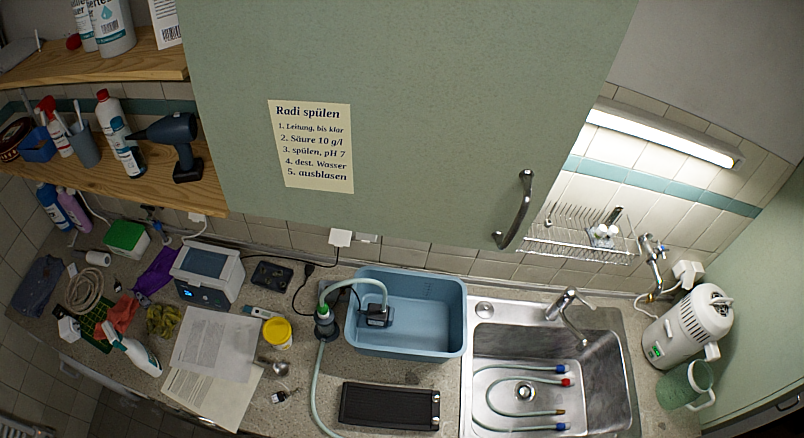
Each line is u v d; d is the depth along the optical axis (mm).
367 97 390
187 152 683
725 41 501
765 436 1467
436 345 1047
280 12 317
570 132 395
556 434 1110
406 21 320
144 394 794
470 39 328
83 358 788
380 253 1152
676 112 651
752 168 711
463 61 347
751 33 464
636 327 1153
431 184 482
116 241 1014
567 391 1231
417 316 1106
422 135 423
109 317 891
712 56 536
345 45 344
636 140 728
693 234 944
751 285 823
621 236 984
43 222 1014
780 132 610
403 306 1124
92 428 1215
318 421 841
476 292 1195
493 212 511
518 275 1179
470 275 1200
